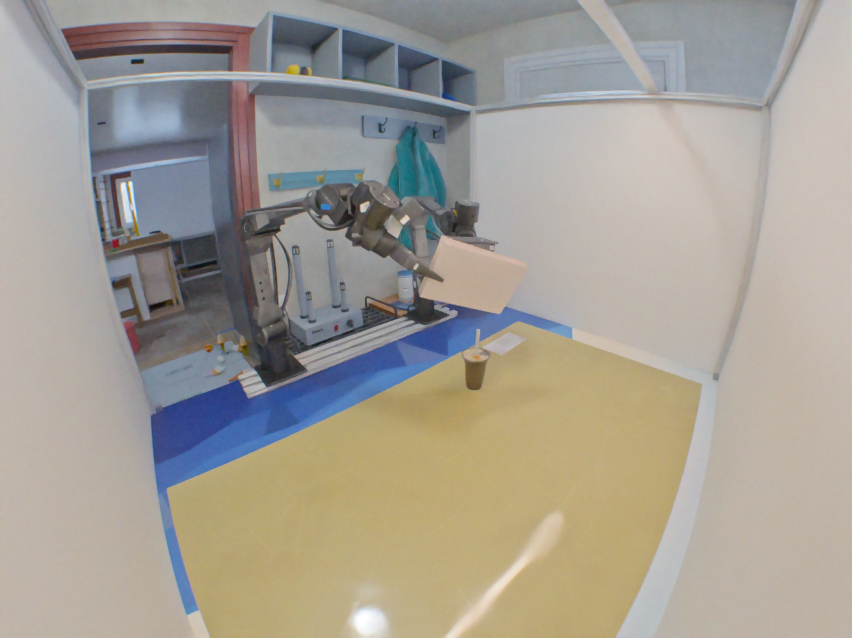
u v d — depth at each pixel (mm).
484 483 548
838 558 62
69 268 337
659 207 833
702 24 978
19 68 130
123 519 259
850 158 141
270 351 813
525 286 1282
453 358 983
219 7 1000
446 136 2370
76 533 149
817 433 149
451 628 303
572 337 1096
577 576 357
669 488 475
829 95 163
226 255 2236
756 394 362
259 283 756
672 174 773
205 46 1057
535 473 561
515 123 1102
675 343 892
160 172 3283
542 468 572
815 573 73
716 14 900
